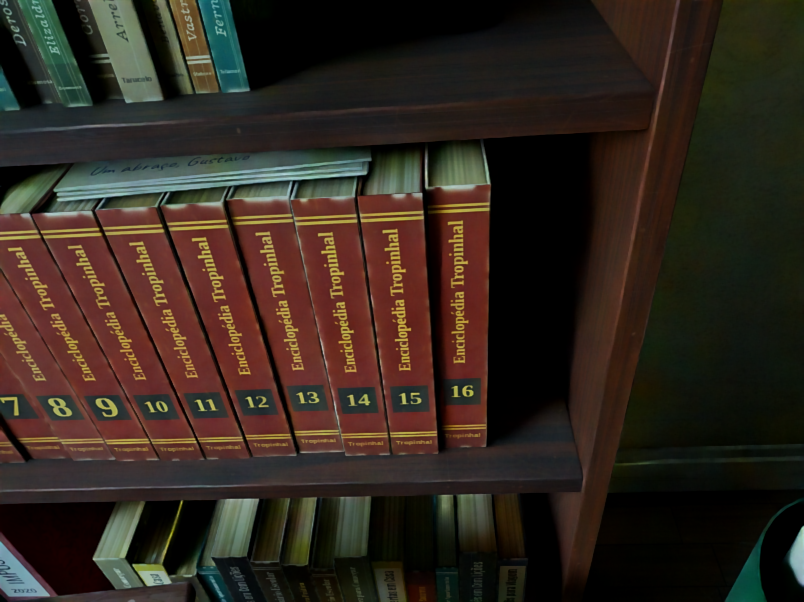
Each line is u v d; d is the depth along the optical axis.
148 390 0.527
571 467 0.552
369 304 0.462
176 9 0.339
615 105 0.330
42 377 0.524
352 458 0.577
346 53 0.402
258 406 0.540
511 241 0.759
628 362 0.446
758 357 0.907
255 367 0.509
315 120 0.340
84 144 0.353
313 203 0.407
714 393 0.958
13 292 0.465
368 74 0.372
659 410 0.987
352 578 0.736
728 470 1.057
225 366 0.509
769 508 1.065
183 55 0.356
